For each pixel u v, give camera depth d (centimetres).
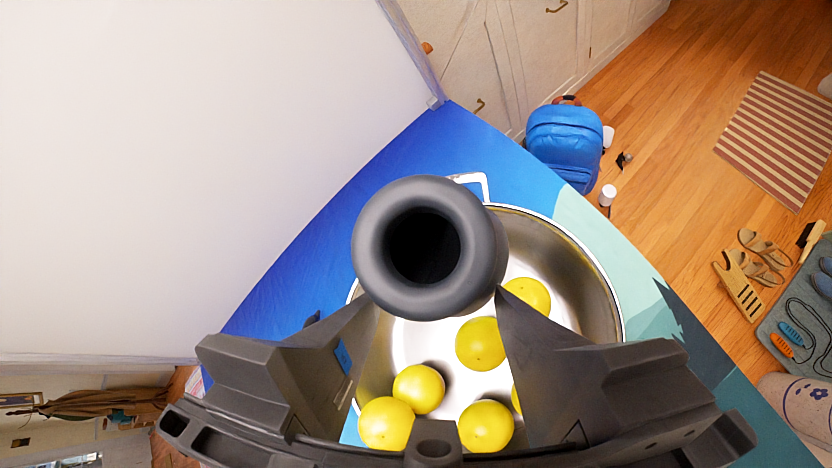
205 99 23.4
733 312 54.7
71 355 28.2
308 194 45.1
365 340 10.2
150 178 24.6
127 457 213.0
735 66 69.4
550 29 75.2
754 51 63.9
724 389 13.7
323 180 44.9
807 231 42.4
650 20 96.2
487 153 36.8
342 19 25.9
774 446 9.2
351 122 39.3
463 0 52.6
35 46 8.4
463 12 55.7
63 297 22.6
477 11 58.0
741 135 64.5
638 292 22.1
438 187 9.2
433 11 52.3
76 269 22.4
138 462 219.5
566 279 25.3
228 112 26.6
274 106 30.1
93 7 9.9
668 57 91.3
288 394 5.2
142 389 222.5
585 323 22.8
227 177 33.0
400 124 45.0
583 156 73.6
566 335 6.9
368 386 28.5
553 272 26.8
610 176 96.5
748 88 64.7
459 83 78.2
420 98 42.7
